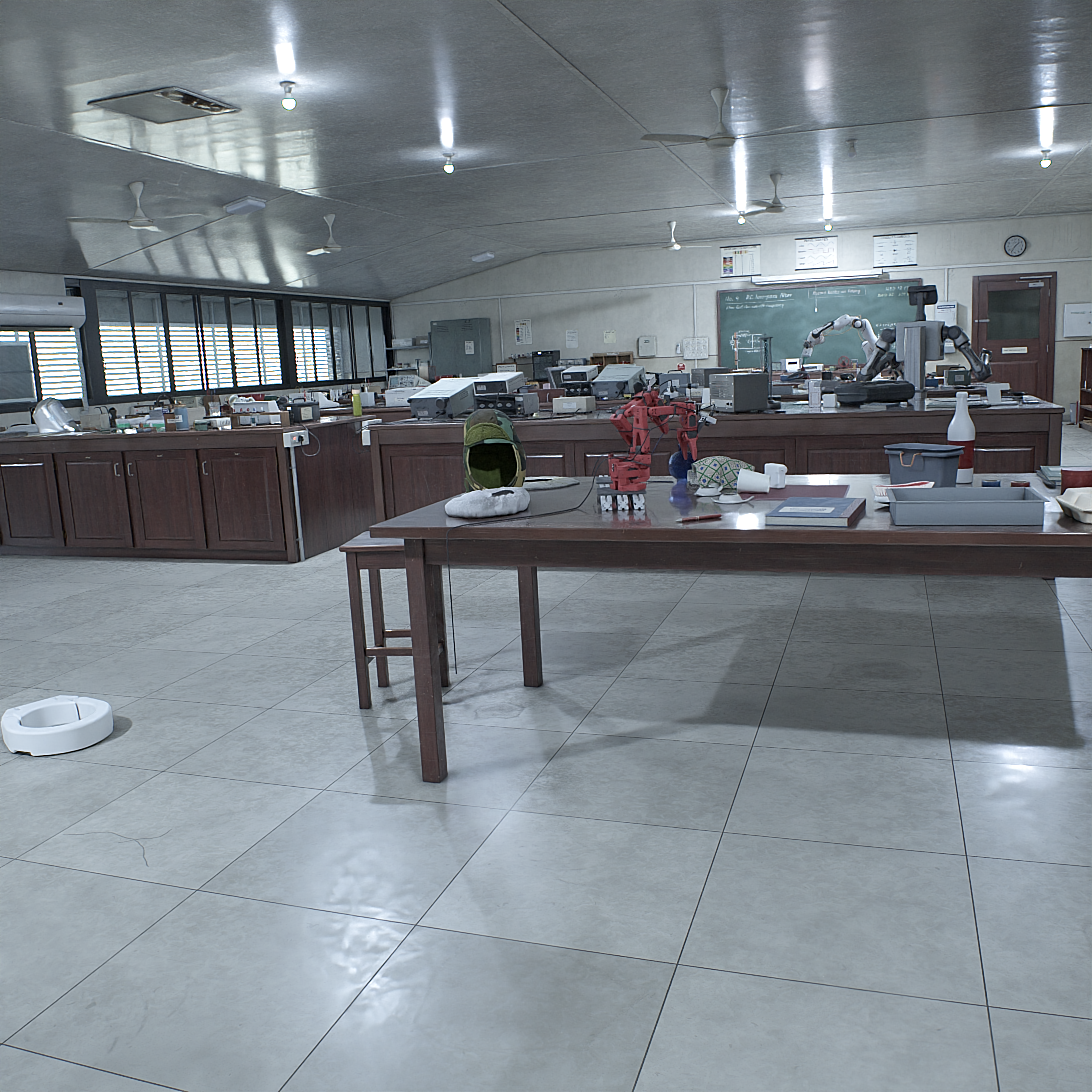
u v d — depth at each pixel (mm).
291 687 3964
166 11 4674
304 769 3138
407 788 2961
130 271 11100
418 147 8016
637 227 13800
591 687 3791
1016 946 2023
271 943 2178
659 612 4841
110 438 6827
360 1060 1789
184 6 4626
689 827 2629
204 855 2597
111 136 7025
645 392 3298
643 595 5198
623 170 9474
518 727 3414
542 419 5889
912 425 5159
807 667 3896
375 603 3845
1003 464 5070
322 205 10386
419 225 12390
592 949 2103
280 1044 1841
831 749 3089
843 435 5298
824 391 7711
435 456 6091
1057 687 3519
